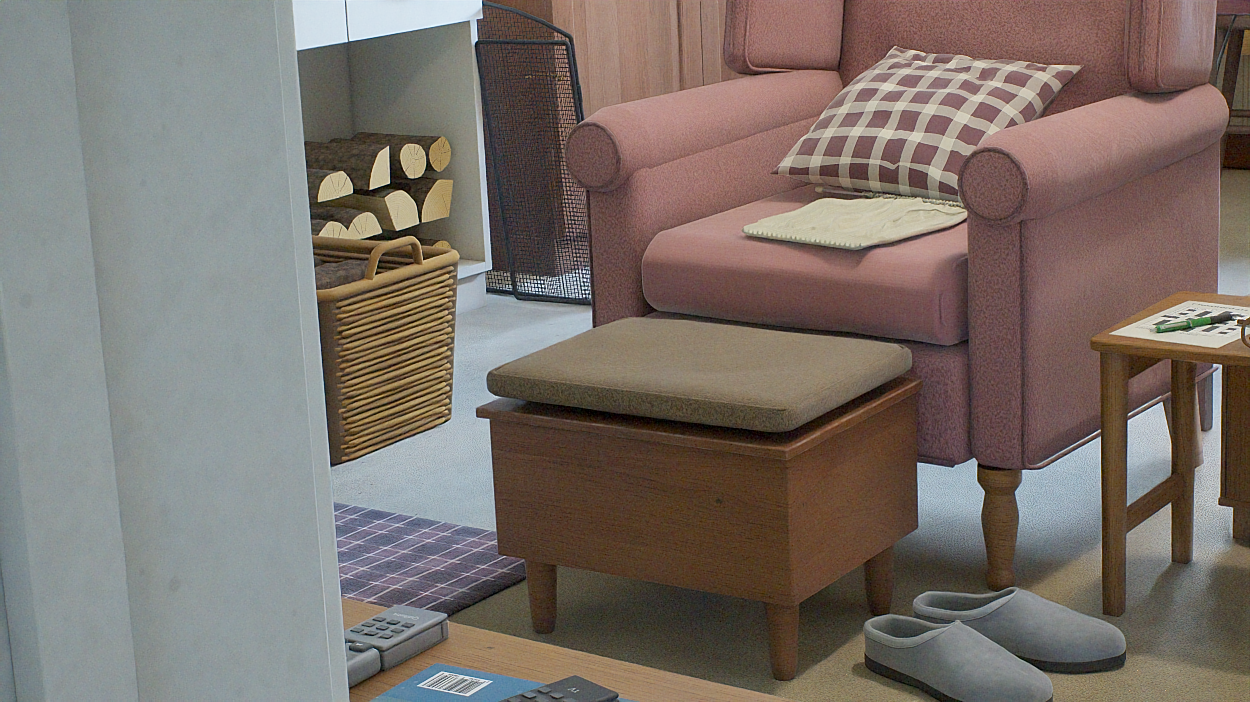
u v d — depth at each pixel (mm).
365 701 1574
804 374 2892
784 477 2793
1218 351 2871
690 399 2834
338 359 3845
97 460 562
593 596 3223
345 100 5058
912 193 3403
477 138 4884
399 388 3986
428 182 4882
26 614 555
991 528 3138
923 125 3415
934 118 3414
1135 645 2955
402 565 3372
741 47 3642
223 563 616
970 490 3600
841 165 3460
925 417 3131
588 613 3160
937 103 3432
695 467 2861
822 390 2841
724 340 3067
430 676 1601
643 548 2933
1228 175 6050
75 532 559
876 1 3725
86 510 561
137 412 587
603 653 3015
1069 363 3129
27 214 538
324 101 5007
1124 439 3010
